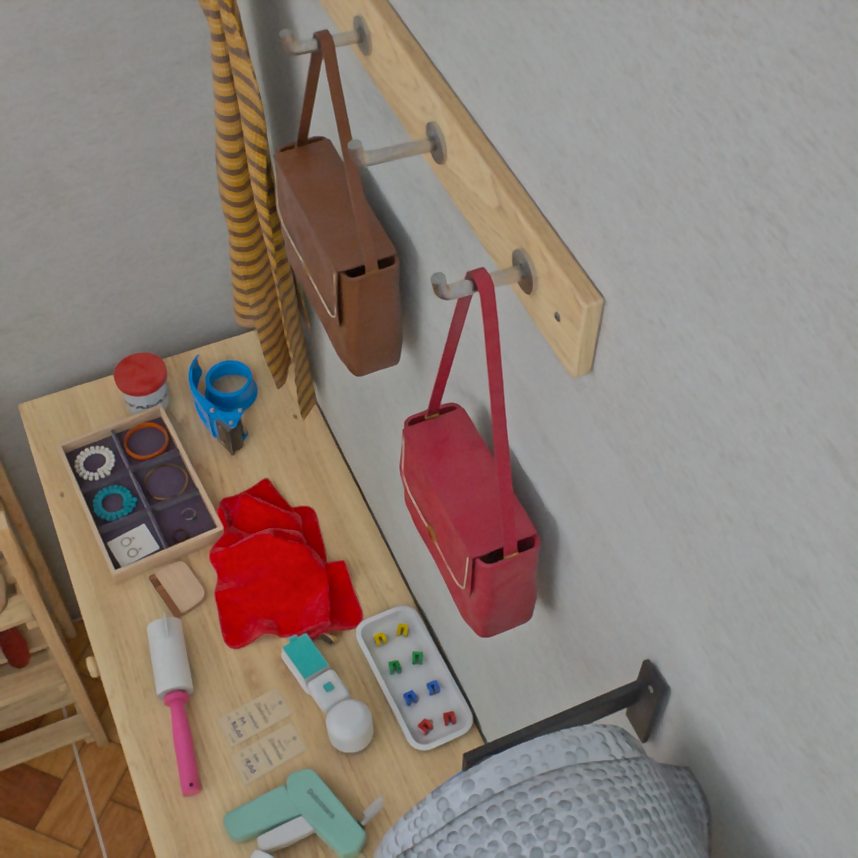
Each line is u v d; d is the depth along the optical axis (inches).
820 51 21.82
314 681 63.32
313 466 74.28
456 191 39.51
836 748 29.38
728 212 26.28
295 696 65.09
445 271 45.46
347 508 72.43
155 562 69.41
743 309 26.97
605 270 32.80
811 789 31.28
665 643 37.19
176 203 73.59
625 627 39.90
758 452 28.34
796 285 24.80
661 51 26.72
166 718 64.29
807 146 23.03
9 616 78.08
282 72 58.88
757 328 26.68
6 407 80.34
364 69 46.78
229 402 76.18
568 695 48.05
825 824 31.18
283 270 65.70
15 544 72.05
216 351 79.87
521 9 32.49
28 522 88.50
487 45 35.31
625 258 31.48
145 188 71.81
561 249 34.42
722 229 26.72
